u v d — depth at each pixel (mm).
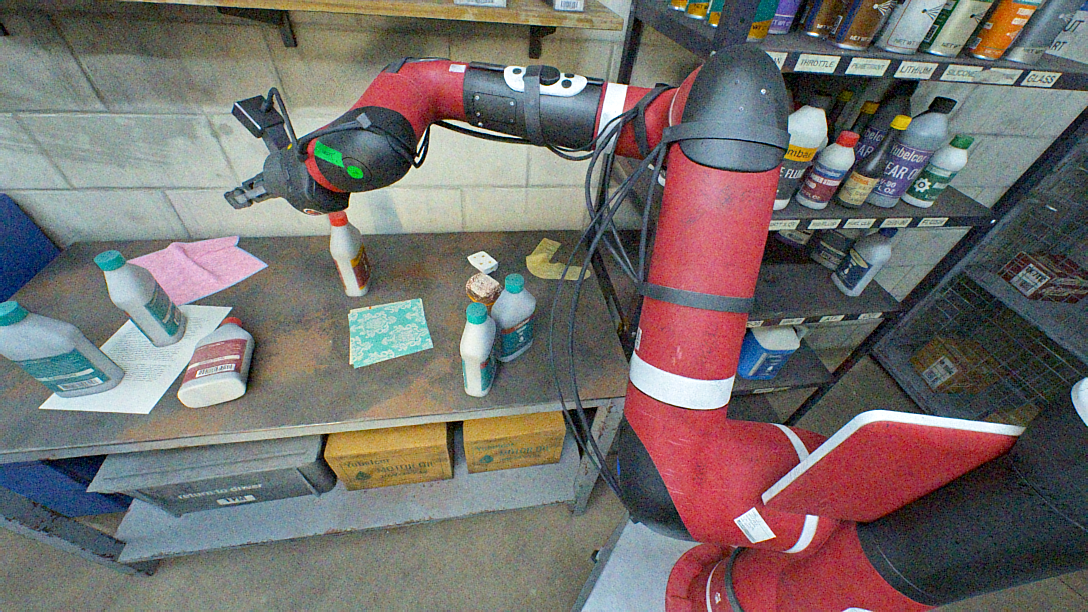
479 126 568
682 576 651
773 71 351
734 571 529
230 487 1167
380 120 462
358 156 461
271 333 957
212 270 1090
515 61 1006
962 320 2267
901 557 319
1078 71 744
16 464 1061
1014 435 256
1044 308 1608
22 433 740
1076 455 219
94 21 827
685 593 635
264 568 1314
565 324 1057
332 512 1292
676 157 376
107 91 914
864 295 1252
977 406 1966
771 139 345
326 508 1299
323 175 493
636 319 1038
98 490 1013
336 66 953
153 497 1122
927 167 938
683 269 373
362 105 475
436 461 1293
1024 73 723
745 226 358
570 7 711
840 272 1260
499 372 930
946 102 814
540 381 922
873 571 343
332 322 997
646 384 408
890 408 1988
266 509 1282
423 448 1217
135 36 854
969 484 273
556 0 698
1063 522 228
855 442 272
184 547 1189
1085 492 217
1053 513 231
